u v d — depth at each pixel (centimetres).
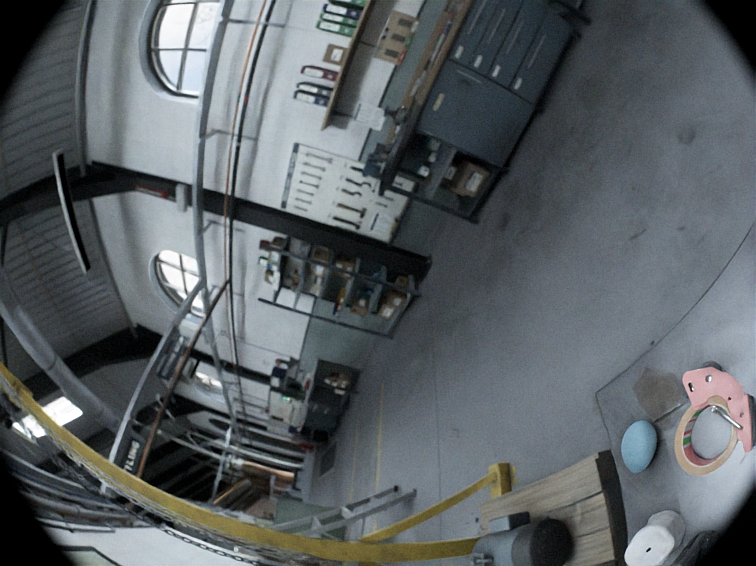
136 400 200.2
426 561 131.3
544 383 119.5
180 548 97.7
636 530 17.6
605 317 96.5
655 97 73.1
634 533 17.6
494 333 175.1
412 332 322.4
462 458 156.3
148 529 100.7
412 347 307.8
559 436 97.3
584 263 116.4
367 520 249.4
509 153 195.9
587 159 123.8
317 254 327.1
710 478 11.4
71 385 242.9
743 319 15.1
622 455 25.4
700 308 23.2
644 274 81.0
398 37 187.3
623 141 97.4
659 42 59.7
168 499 58.3
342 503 357.3
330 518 309.2
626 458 24.1
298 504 310.0
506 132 185.1
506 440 128.1
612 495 58.5
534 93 161.7
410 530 168.6
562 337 118.4
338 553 68.5
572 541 39.7
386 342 411.9
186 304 306.1
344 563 253.1
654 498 18.4
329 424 554.8
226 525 62.0
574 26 131.3
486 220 228.7
